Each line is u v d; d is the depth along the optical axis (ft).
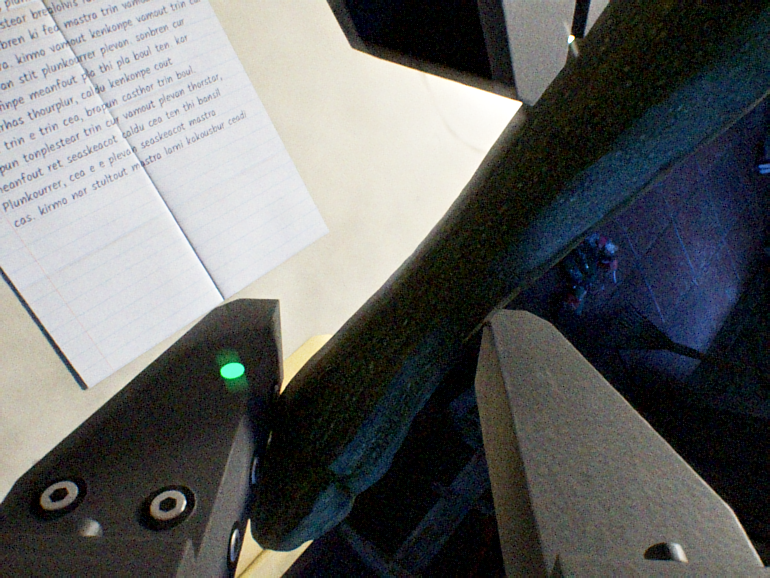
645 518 0.317
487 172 0.424
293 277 1.233
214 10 1.137
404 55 0.265
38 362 0.967
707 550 0.303
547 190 0.398
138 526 0.300
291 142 1.231
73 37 0.996
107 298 1.024
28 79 0.958
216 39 1.137
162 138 1.078
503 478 0.392
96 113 1.016
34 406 0.963
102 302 1.019
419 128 1.427
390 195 1.377
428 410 5.240
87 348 1.005
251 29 1.181
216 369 0.405
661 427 6.681
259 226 1.185
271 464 0.442
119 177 1.036
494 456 0.424
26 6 0.957
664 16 0.361
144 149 1.060
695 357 6.213
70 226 0.992
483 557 5.292
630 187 0.398
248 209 1.172
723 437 6.202
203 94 1.122
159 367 0.405
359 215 1.327
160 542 0.269
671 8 0.359
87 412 1.008
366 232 1.338
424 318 0.440
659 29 0.361
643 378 7.165
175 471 0.330
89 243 1.008
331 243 1.285
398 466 5.049
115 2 1.034
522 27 0.206
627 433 0.371
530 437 0.363
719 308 8.251
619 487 0.334
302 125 1.246
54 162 0.979
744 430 6.285
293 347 1.232
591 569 0.267
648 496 0.330
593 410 0.387
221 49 1.143
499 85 0.230
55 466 0.331
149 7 1.067
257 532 0.450
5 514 0.304
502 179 0.412
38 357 0.967
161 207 1.077
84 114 1.005
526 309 5.982
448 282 0.434
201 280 1.118
